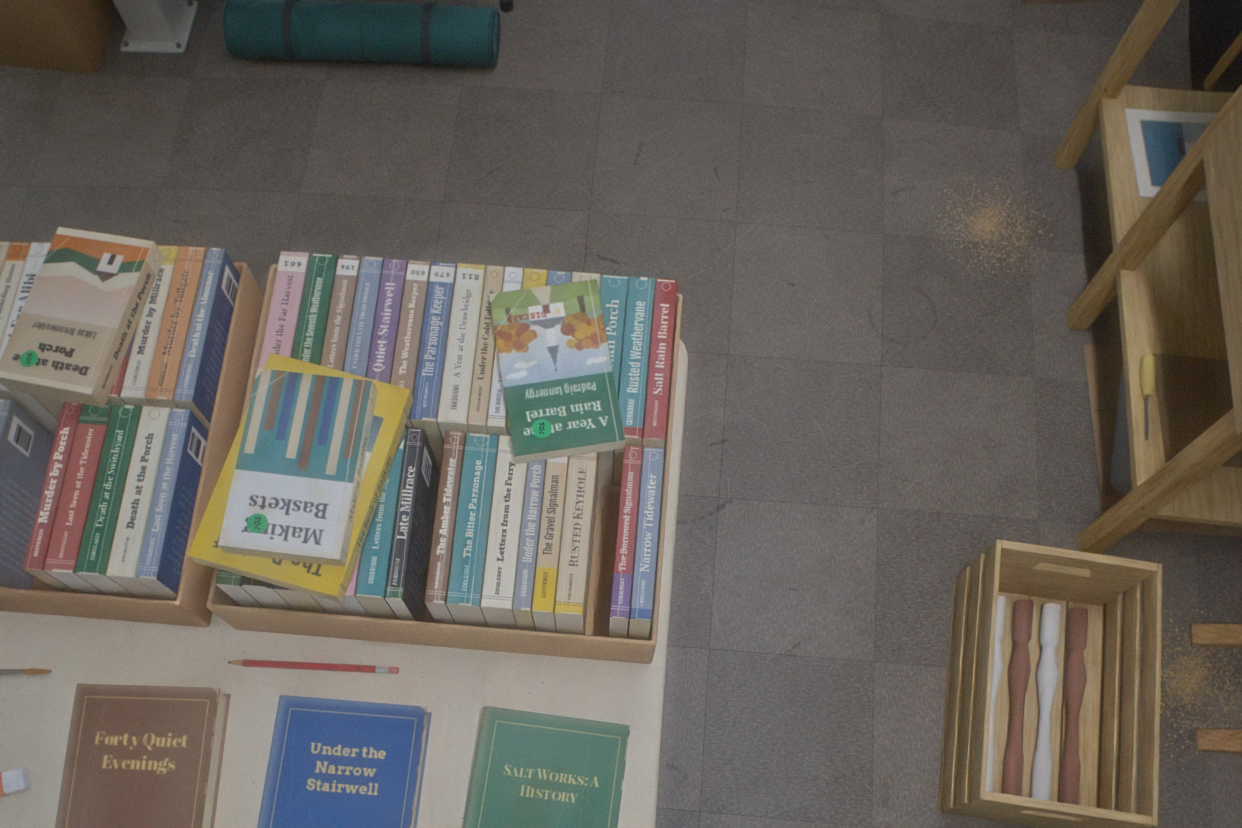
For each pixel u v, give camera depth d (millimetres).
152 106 2037
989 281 1938
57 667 984
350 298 956
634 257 1947
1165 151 1783
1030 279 1940
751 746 1717
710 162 2001
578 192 1982
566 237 1958
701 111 2031
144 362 939
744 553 1802
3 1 1916
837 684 1744
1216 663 1756
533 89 2044
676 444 1044
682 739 1719
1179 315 1700
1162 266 1724
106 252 938
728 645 1760
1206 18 2036
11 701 975
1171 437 1639
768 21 2092
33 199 1982
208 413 968
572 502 907
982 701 1549
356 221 1965
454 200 1977
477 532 899
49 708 974
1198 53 2047
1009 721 1721
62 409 927
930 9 2106
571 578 889
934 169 2001
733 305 1923
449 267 964
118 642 990
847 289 1932
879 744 1719
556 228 1962
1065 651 1755
